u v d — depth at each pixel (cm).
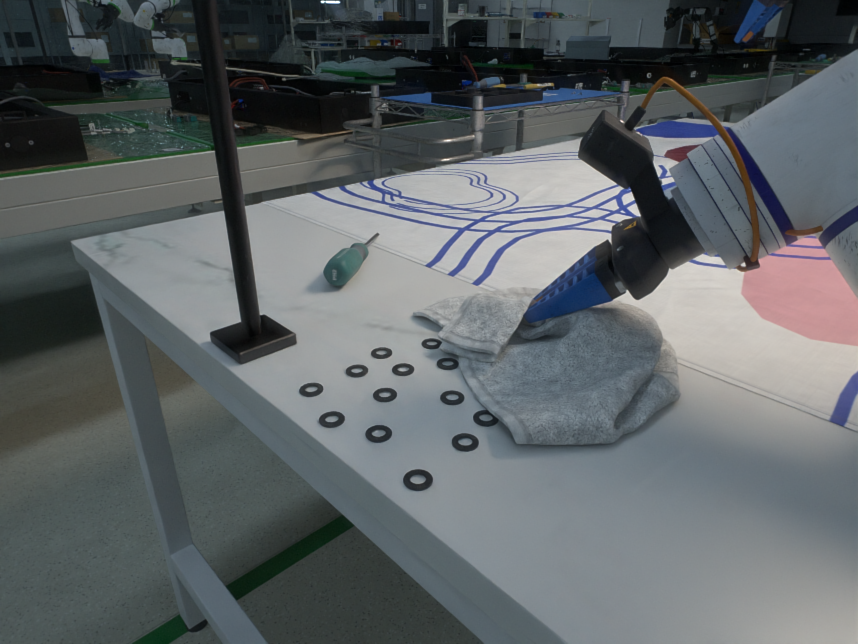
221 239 85.5
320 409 47.3
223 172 49.2
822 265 76.0
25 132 128.5
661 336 51.7
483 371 51.4
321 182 463.5
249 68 307.7
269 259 78.1
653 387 46.6
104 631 118.4
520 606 31.4
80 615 121.7
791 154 40.1
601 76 265.3
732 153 40.6
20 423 180.6
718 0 1284.5
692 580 32.7
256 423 54.9
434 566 36.8
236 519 145.3
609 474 40.5
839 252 40.4
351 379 51.4
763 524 36.4
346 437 44.1
